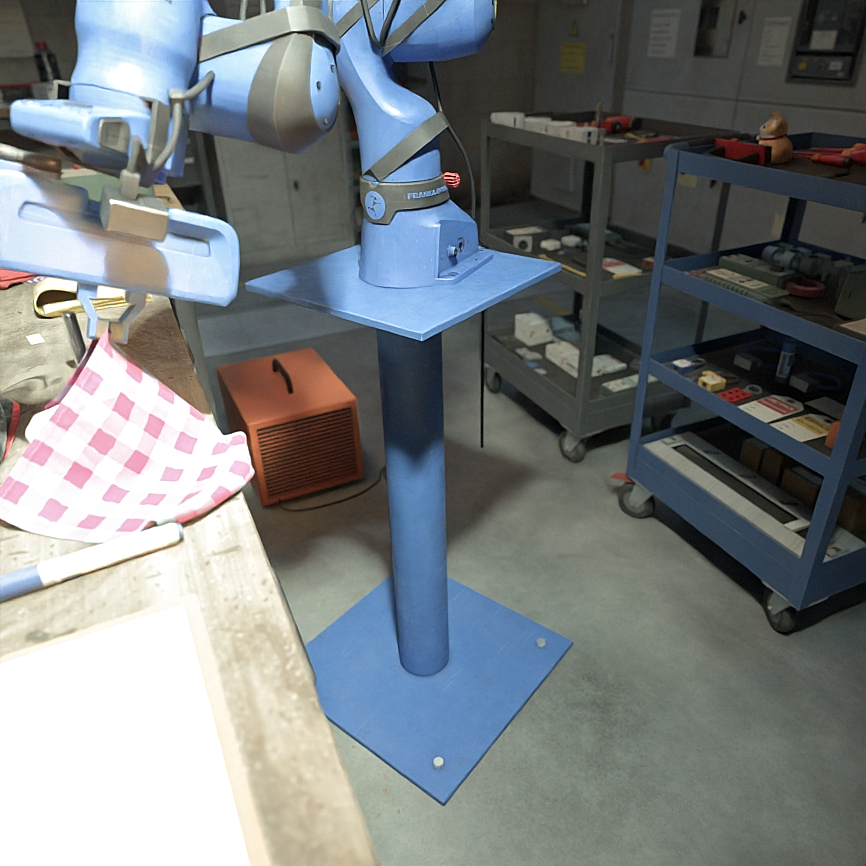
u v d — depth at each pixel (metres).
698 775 1.251
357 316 0.922
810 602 1.417
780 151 1.416
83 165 0.561
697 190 3.486
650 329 1.617
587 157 1.683
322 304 0.959
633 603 1.613
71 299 1.054
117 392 0.614
